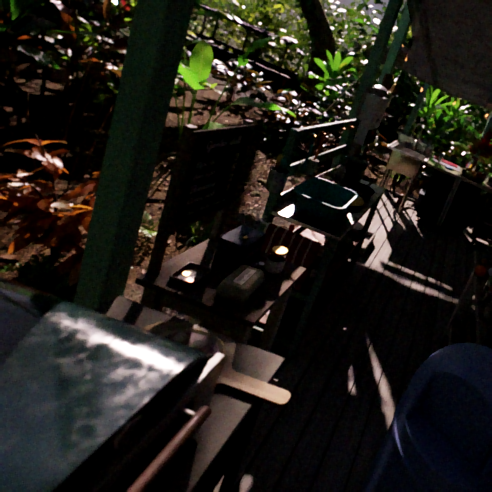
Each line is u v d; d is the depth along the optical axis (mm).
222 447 909
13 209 2074
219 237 1432
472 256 4698
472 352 1238
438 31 3441
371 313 2846
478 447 1106
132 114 1037
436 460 1077
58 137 3632
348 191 2334
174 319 1180
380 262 3621
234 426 958
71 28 3178
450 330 2731
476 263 2559
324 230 1995
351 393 2116
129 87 1021
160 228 1220
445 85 5235
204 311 1278
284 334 2314
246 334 1296
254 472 1565
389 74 3615
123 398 613
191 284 1270
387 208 5047
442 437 1156
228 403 1006
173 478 810
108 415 583
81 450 530
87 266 1140
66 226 2220
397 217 4892
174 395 703
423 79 5523
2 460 489
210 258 1454
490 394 1111
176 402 693
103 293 1163
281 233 1921
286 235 1923
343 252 2613
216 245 1542
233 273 1326
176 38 1040
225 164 1385
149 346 720
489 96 4847
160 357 705
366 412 2042
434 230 4998
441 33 3460
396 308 3035
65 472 502
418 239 4505
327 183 2323
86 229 2251
